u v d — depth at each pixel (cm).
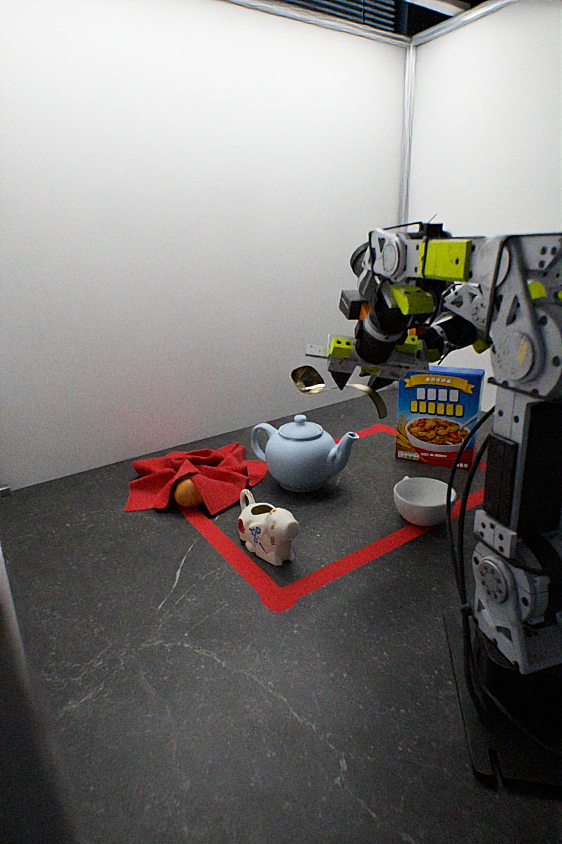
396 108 132.5
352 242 136.4
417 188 138.2
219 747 47.8
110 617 65.6
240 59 105.4
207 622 63.9
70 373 102.9
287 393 137.8
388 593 67.7
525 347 39.1
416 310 60.5
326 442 94.1
